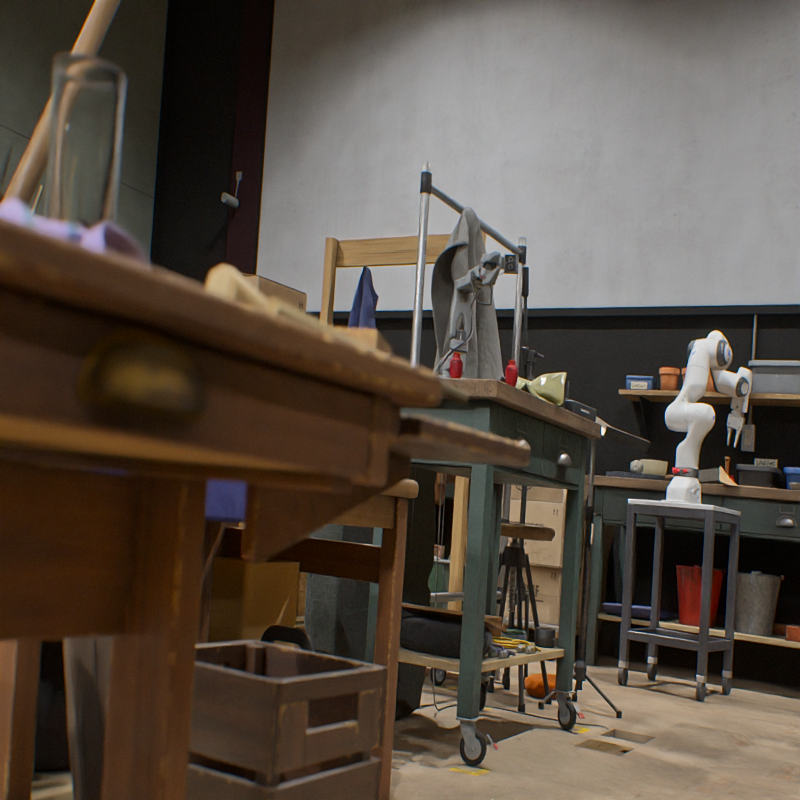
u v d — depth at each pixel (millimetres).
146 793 954
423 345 6502
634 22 5872
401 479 1159
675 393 5404
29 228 513
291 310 714
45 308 555
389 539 2271
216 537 2500
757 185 5468
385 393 838
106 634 959
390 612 2260
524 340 4190
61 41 6836
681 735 3498
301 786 1198
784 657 5295
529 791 2511
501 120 6274
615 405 5833
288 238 7065
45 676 1567
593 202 5938
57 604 909
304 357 711
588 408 3361
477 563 2706
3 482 855
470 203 6352
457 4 6480
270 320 677
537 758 2892
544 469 3085
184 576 956
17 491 868
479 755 2705
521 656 3040
